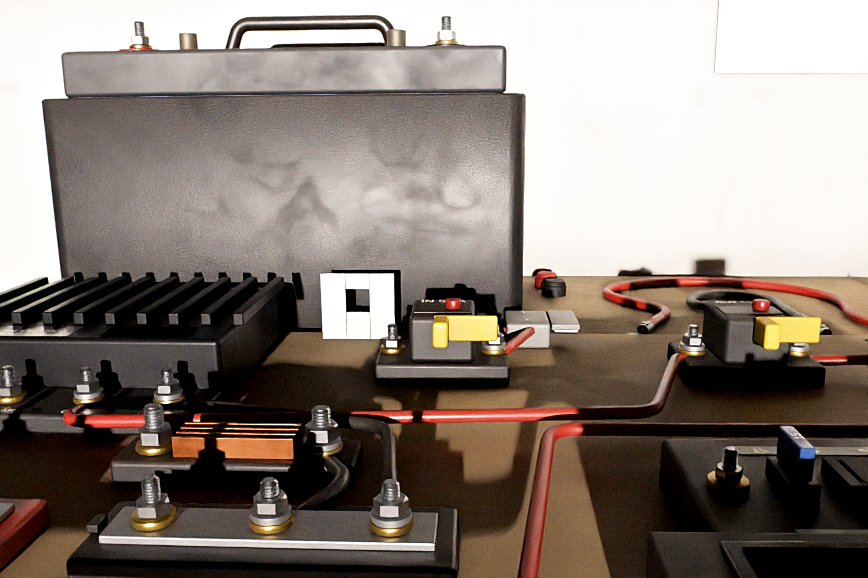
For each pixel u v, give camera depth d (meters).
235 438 0.310
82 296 0.448
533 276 0.757
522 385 0.422
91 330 0.403
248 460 0.311
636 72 0.716
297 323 0.549
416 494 0.303
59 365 0.393
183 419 0.344
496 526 0.279
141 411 0.361
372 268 0.538
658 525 0.278
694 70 0.713
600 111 0.725
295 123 0.518
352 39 0.721
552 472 0.320
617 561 0.256
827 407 0.387
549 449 0.308
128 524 0.256
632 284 0.696
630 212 0.745
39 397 0.380
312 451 0.311
